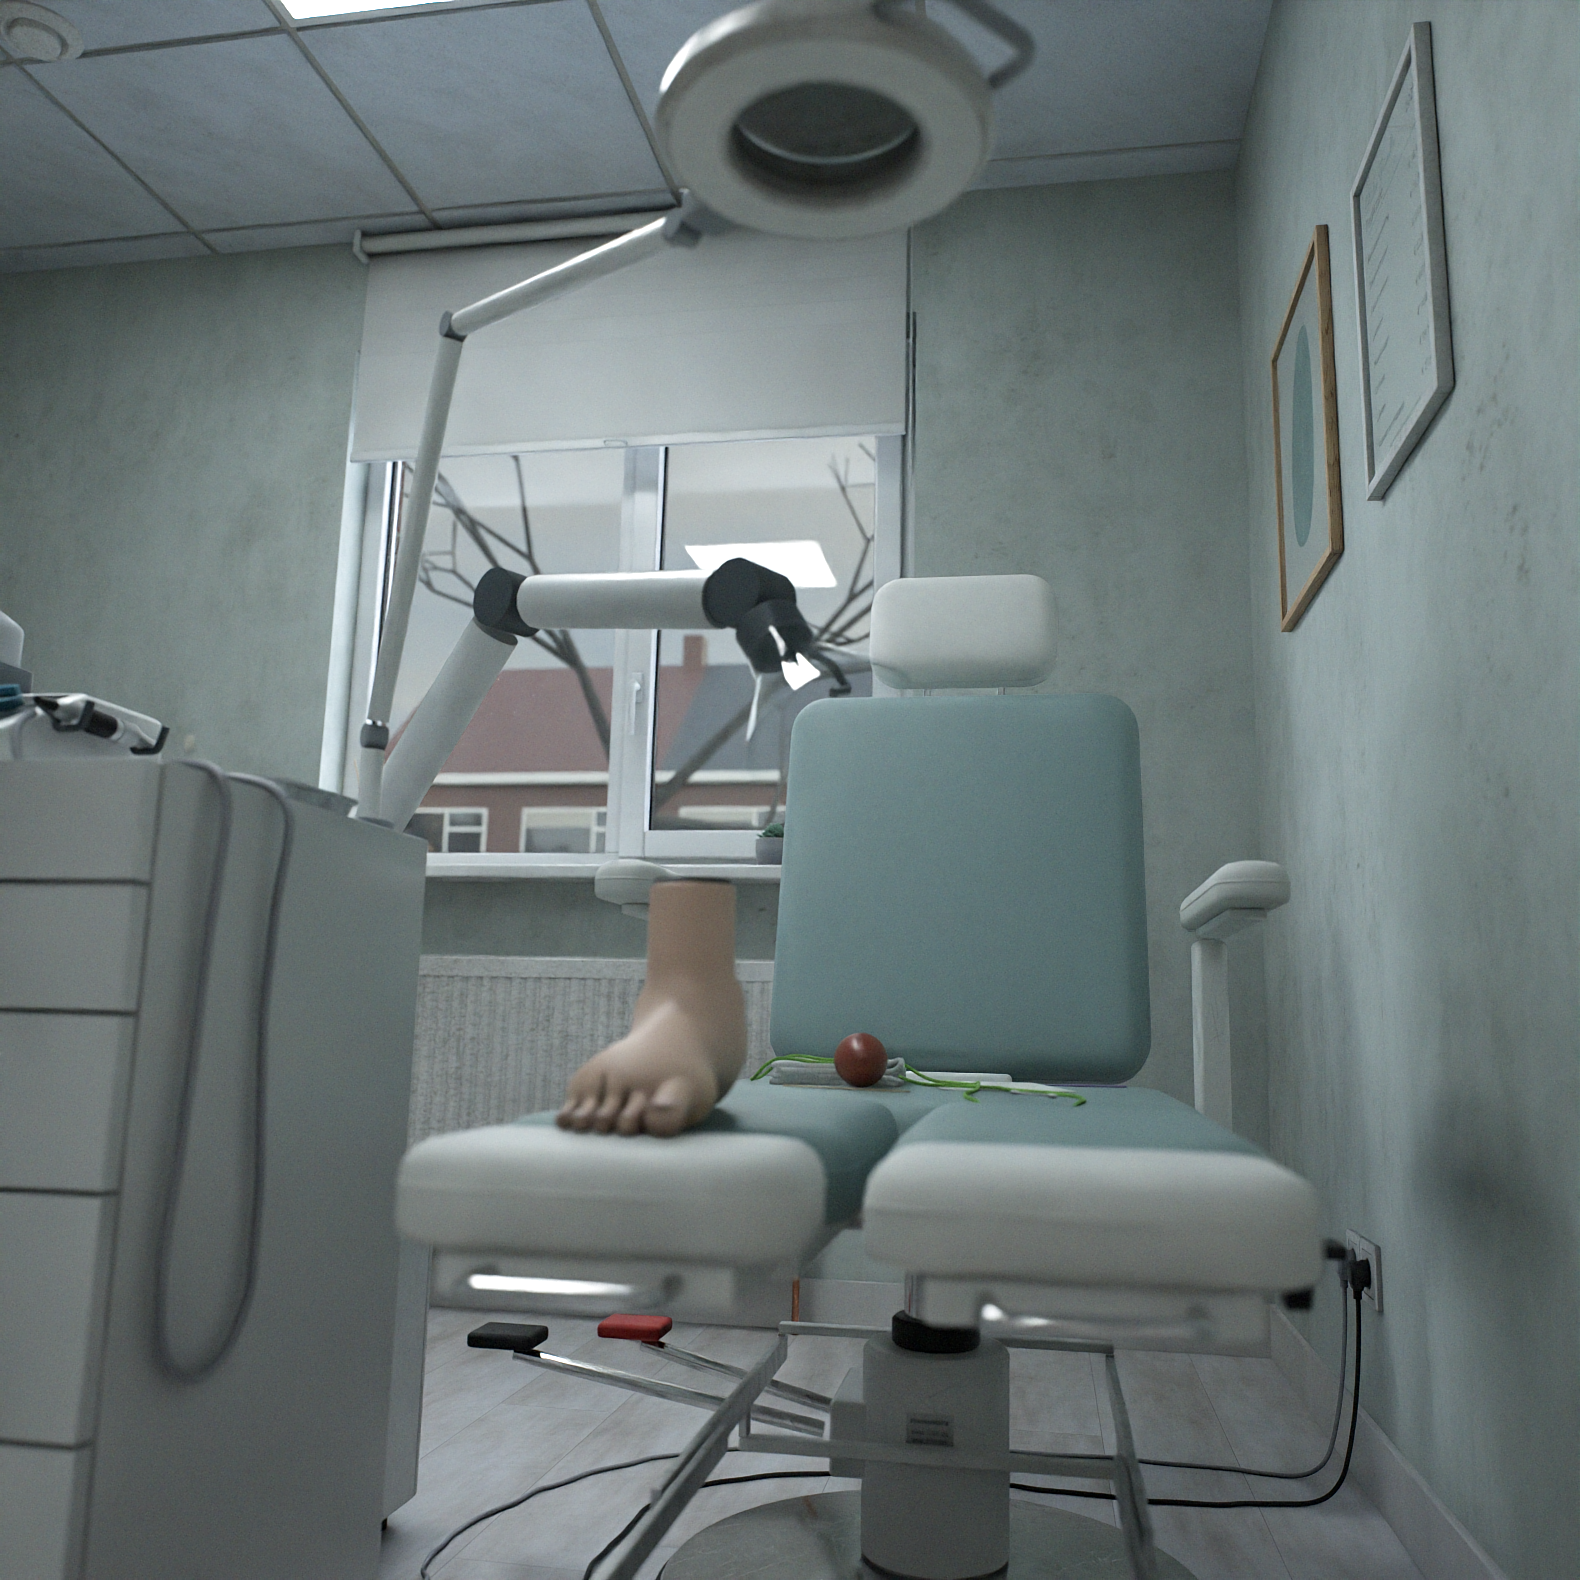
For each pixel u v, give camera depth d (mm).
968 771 2044
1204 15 2586
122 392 3466
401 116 2936
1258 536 2773
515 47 2718
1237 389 2959
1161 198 3066
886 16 795
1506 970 1322
